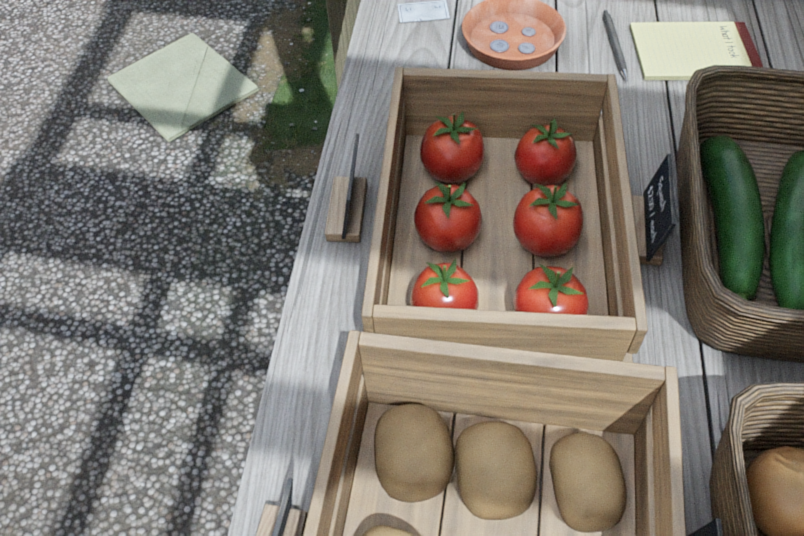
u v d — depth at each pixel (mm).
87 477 1527
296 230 1889
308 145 2061
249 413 1601
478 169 786
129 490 1509
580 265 733
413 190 797
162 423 1593
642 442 601
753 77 767
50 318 1759
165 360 1683
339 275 747
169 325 1737
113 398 1631
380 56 942
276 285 1793
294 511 596
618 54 915
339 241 769
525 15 971
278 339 706
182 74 2229
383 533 547
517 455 575
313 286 740
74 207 1961
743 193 722
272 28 2373
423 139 779
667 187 710
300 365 690
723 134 825
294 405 666
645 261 737
